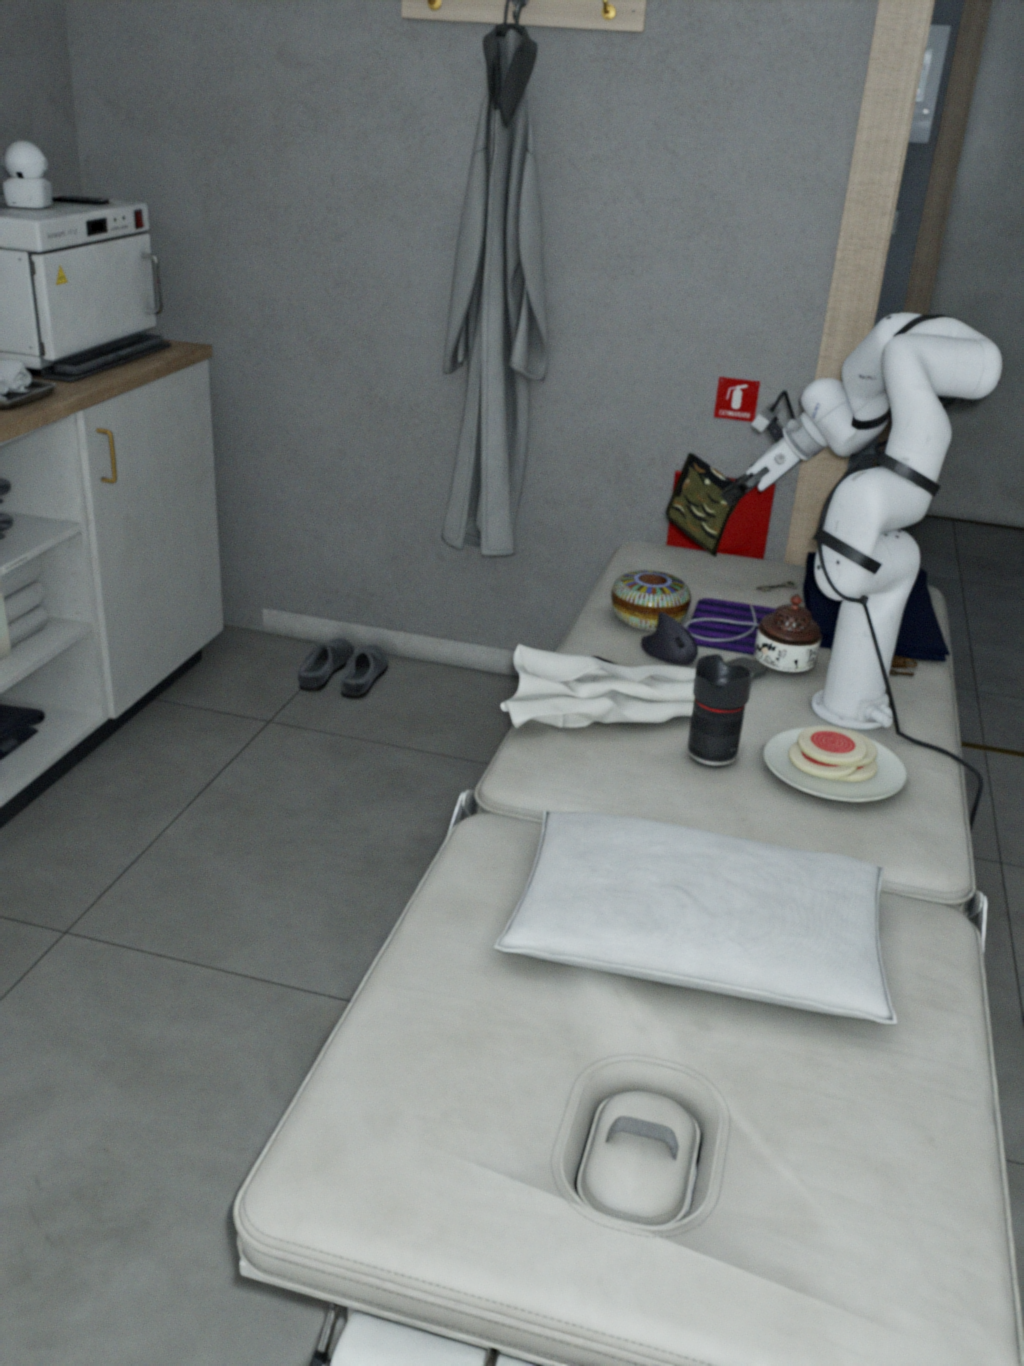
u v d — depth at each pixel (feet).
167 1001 7.269
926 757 6.244
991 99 13.983
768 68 8.671
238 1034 7.062
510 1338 3.459
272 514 11.300
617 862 4.817
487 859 5.228
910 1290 3.478
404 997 4.443
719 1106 4.045
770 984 4.376
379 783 9.555
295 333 10.478
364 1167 3.752
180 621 10.269
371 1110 3.955
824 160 8.826
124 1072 6.755
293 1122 3.931
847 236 8.958
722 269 9.331
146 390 9.149
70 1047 6.897
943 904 5.184
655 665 6.988
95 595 9.078
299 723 10.323
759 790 5.838
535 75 9.097
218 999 7.309
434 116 9.413
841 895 4.754
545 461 10.371
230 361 10.752
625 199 9.302
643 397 9.914
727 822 5.606
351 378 10.517
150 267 9.543
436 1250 3.528
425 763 9.862
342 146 9.697
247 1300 5.577
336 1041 4.267
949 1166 3.895
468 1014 4.365
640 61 8.869
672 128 9.003
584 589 10.784
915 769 6.120
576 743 6.144
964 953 4.875
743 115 8.841
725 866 4.811
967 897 5.320
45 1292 5.555
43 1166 6.167
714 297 9.435
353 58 9.389
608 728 6.296
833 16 8.430
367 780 9.584
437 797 9.424
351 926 7.986
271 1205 3.638
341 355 10.452
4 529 8.422
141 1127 6.422
